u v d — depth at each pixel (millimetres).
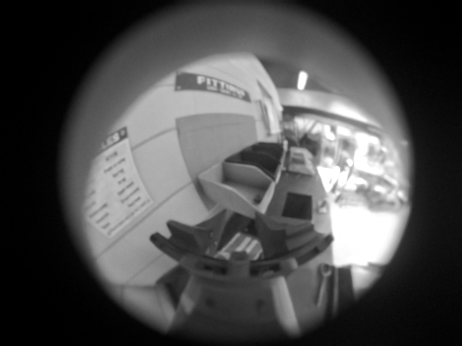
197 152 236
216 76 190
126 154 56
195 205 248
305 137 4896
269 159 325
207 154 267
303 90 1347
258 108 556
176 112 148
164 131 138
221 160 323
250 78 410
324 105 1087
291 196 603
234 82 286
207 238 52
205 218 285
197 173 246
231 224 419
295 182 676
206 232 53
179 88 112
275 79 1321
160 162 147
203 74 143
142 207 91
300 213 640
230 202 192
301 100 1726
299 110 2750
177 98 129
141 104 50
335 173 1441
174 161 181
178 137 176
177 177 193
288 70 650
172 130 157
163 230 133
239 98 343
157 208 134
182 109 159
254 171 244
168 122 140
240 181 295
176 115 151
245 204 165
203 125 223
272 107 1258
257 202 211
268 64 649
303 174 742
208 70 146
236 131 370
